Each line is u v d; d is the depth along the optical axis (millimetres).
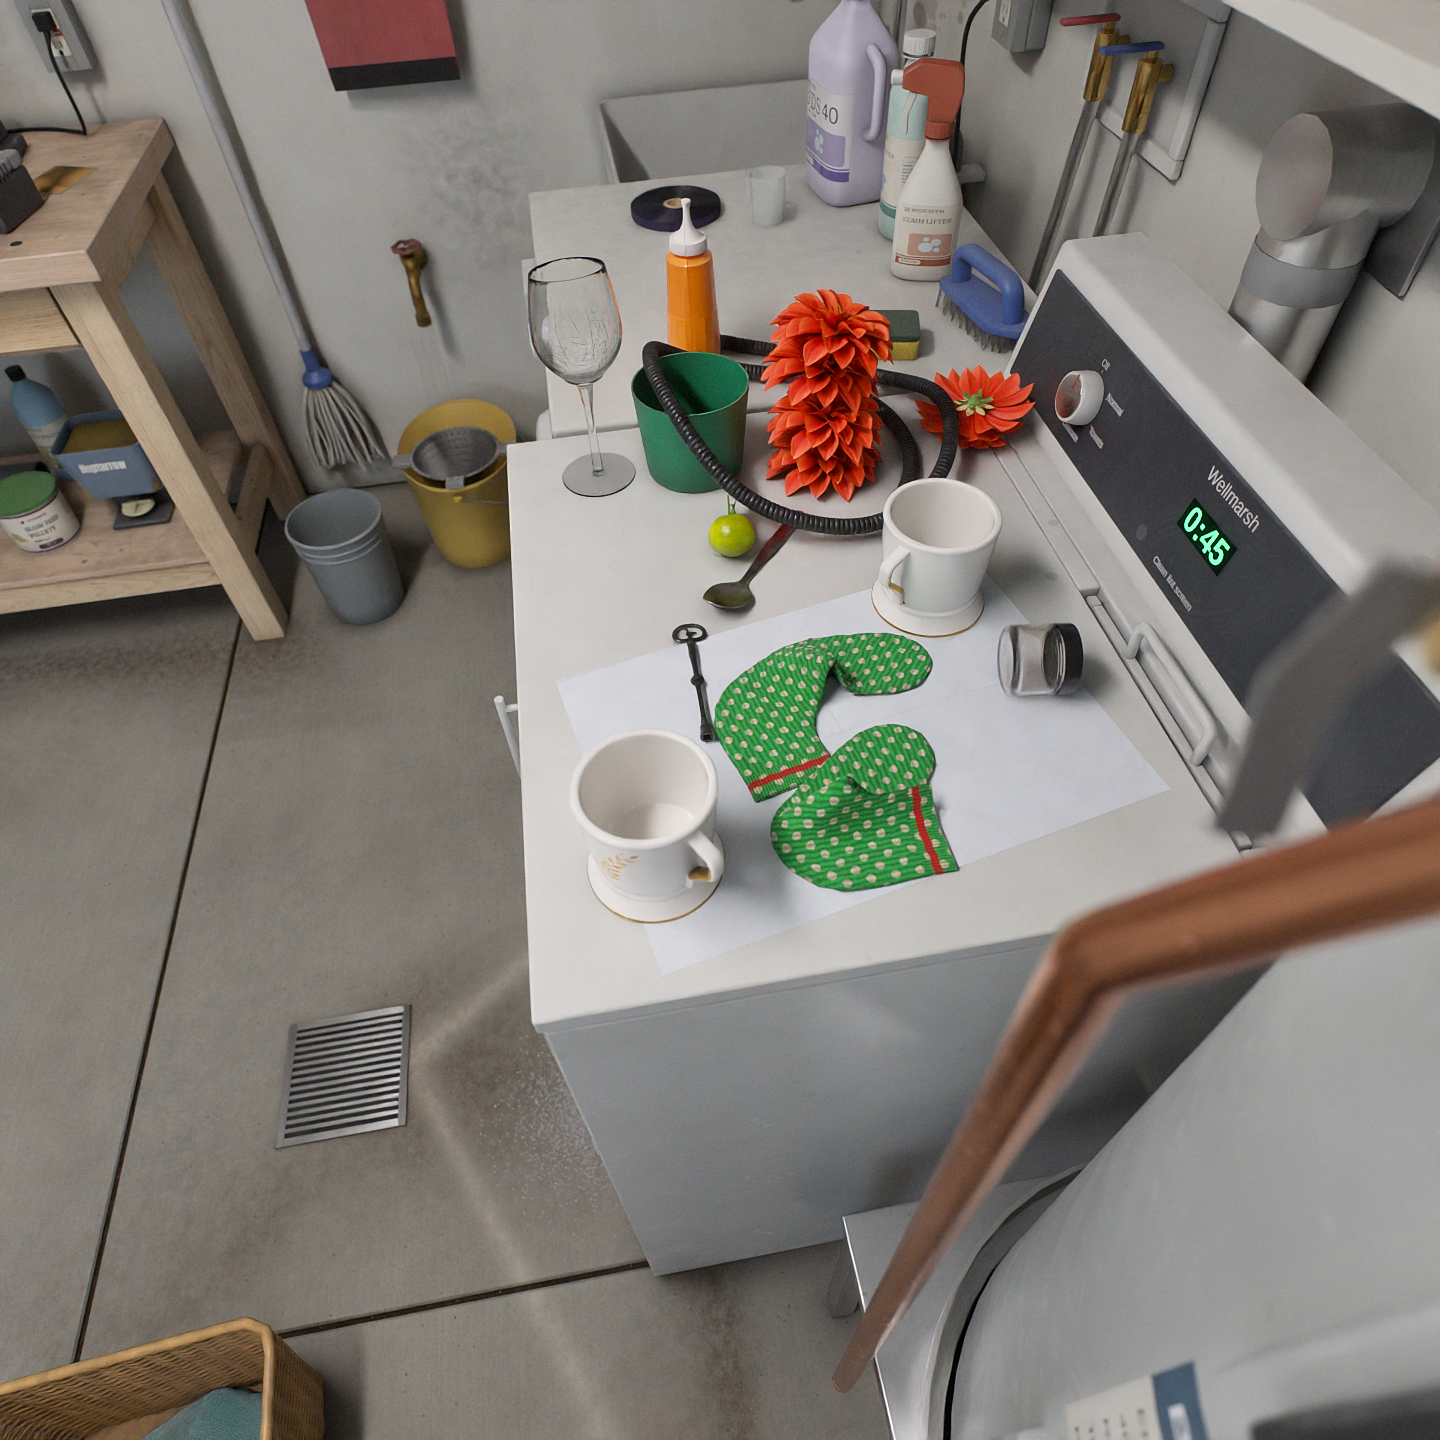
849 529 925
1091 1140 1153
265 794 1921
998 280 1122
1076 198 1312
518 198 2101
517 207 2114
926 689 818
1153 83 1064
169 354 2229
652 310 1264
